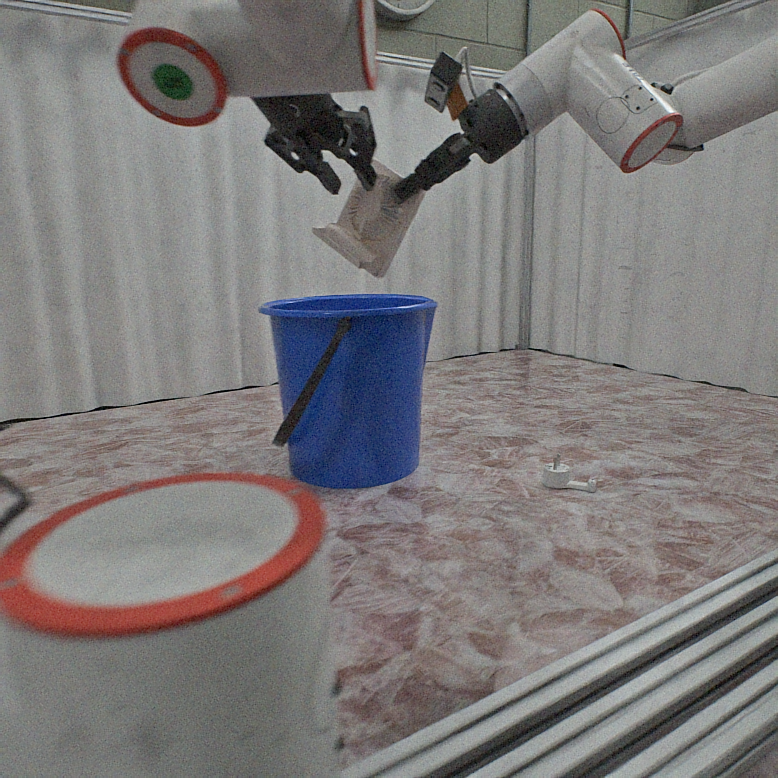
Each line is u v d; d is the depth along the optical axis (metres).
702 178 1.350
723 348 1.371
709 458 0.938
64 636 0.165
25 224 1.199
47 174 1.197
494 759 0.393
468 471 0.913
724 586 0.545
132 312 1.336
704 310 1.399
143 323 1.356
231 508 0.237
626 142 0.641
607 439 1.040
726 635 0.477
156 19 0.403
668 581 0.606
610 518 0.746
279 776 0.199
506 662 0.496
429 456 0.982
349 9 0.395
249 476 0.270
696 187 1.371
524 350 1.907
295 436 0.873
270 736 0.193
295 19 0.364
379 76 1.516
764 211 1.260
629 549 0.671
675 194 1.419
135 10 0.421
